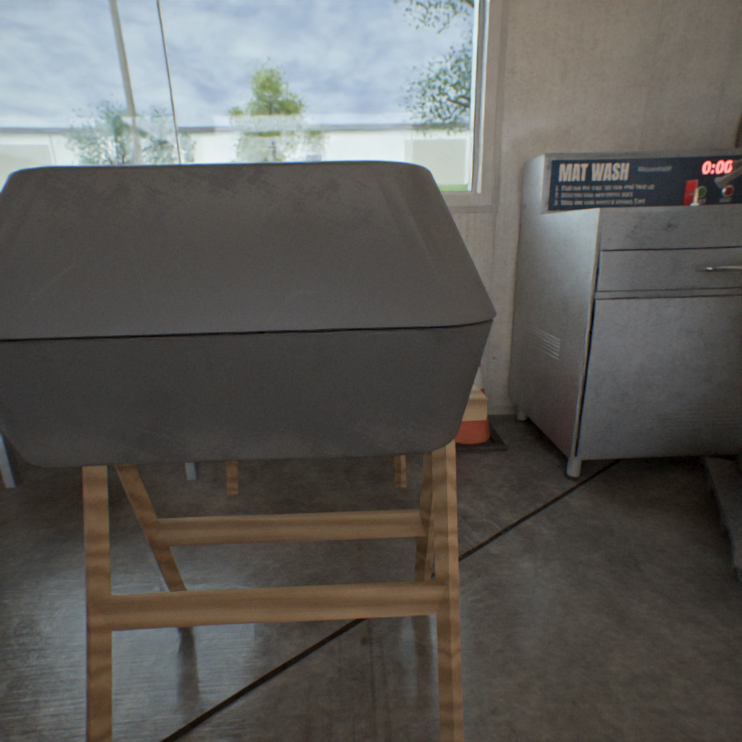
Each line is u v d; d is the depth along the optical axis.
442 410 0.494
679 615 0.994
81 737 0.788
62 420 0.475
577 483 1.521
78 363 0.445
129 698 0.847
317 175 0.454
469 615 1.003
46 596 1.094
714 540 1.230
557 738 0.760
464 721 0.787
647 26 1.704
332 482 1.569
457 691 0.715
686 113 1.793
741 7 1.702
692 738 0.763
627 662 0.889
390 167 0.461
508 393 2.105
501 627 0.970
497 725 0.780
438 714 0.799
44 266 0.436
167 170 0.451
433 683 0.854
